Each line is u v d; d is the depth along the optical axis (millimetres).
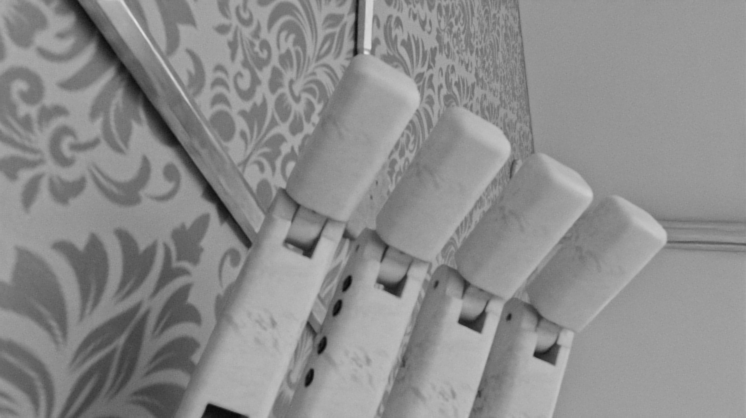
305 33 190
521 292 670
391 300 105
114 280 119
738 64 583
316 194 98
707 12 554
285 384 182
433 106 327
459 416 107
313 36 195
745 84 596
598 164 736
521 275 108
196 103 131
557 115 698
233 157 155
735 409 598
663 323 694
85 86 111
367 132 92
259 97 166
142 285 126
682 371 644
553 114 699
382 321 104
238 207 147
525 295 702
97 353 115
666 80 620
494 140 94
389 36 261
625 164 723
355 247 112
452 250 373
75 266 110
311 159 95
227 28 152
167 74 120
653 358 665
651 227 105
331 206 99
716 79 602
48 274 105
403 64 279
